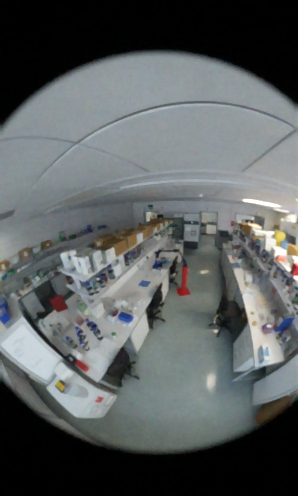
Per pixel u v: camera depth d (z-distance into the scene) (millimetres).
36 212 1455
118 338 1368
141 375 1415
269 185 644
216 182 985
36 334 642
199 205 6703
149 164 560
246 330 1411
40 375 421
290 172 268
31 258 2518
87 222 4742
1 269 1330
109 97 84
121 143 298
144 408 799
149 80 54
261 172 441
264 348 813
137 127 216
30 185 351
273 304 1464
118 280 2340
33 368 394
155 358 1752
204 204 6581
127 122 186
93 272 1409
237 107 88
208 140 276
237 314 1824
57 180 477
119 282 2426
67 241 3897
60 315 1582
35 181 343
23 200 511
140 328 1883
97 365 942
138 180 959
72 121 117
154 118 180
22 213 959
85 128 165
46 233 3005
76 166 394
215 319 2495
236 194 1710
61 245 3653
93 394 586
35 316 2038
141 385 1226
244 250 3587
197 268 4852
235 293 2457
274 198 1176
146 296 2207
